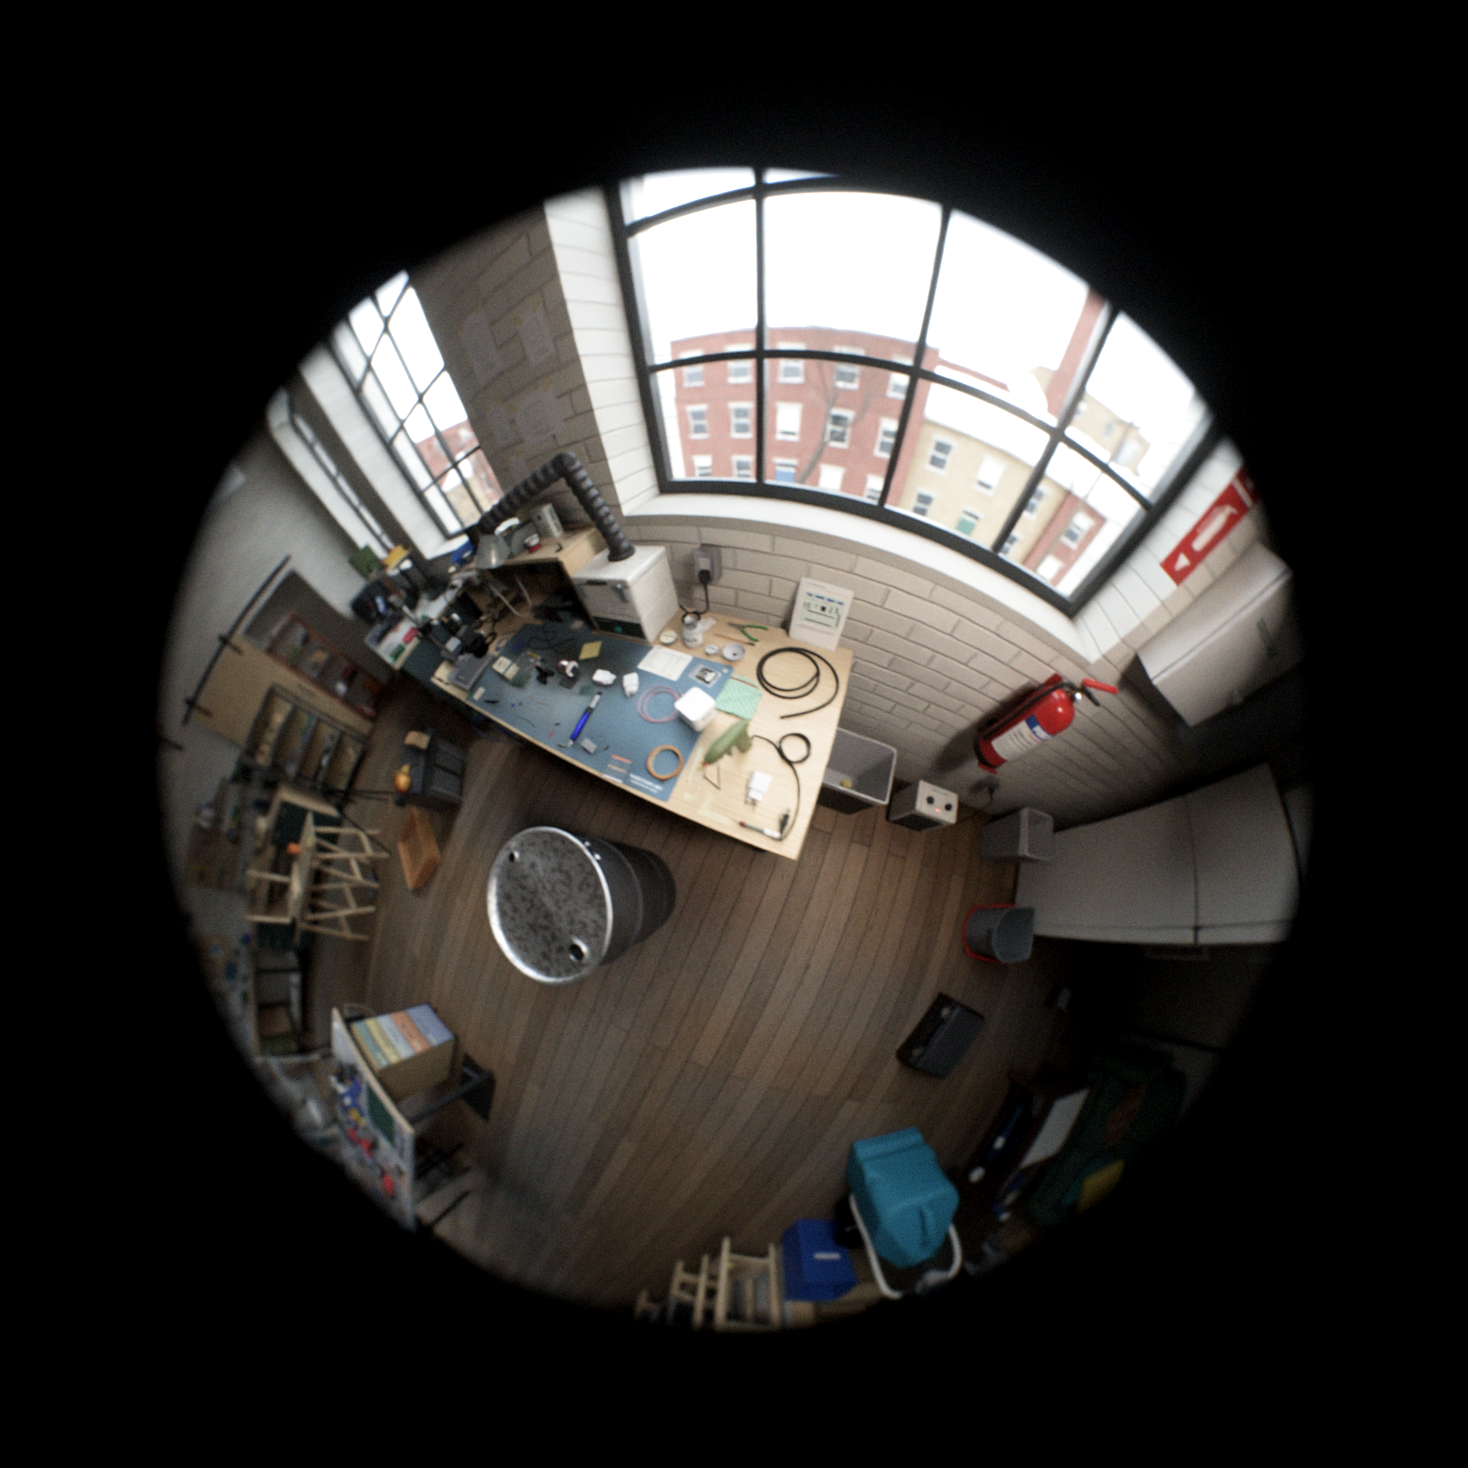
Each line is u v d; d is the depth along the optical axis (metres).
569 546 0.620
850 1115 0.677
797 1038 0.935
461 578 0.745
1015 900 1.063
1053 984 0.787
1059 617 0.454
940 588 0.522
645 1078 0.830
